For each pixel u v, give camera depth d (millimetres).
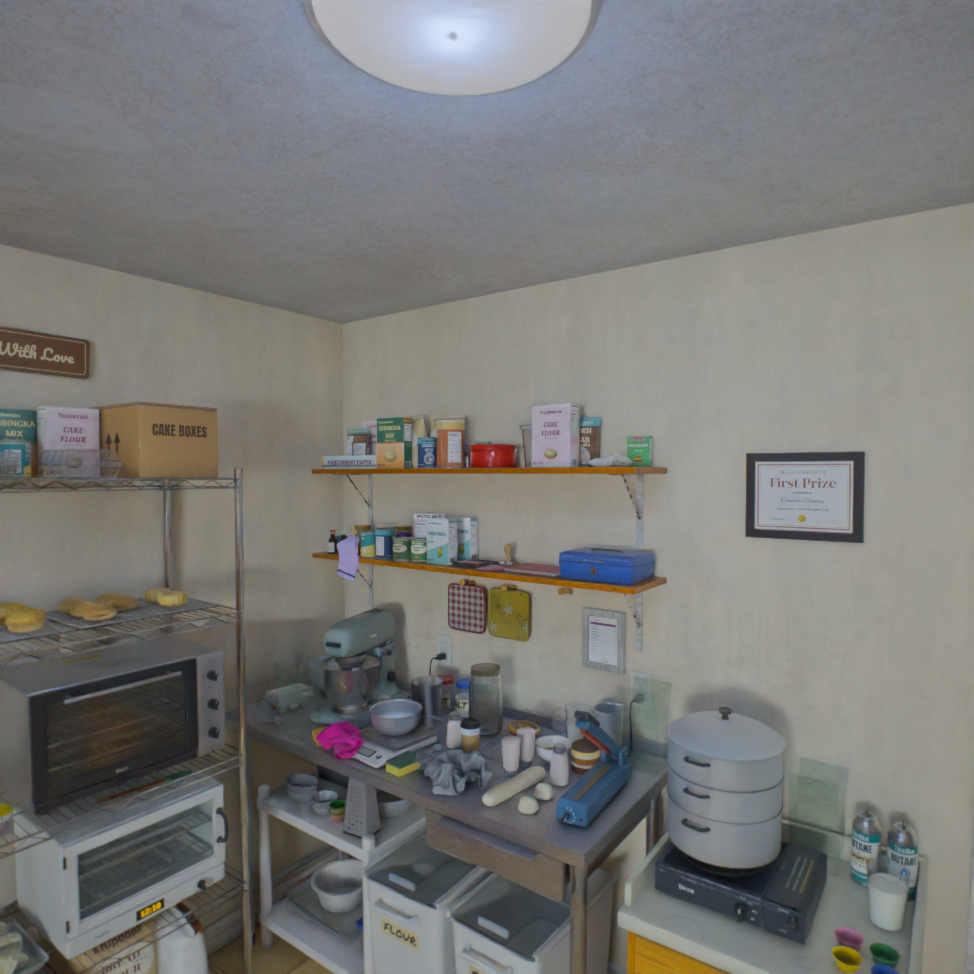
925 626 1626
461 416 2487
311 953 2234
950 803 1599
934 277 1598
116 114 1171
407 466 2411
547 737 2042
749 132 1243
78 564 2012
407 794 1826
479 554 2450
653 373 2036
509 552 2278
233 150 1313
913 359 1630
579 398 2190
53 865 1641
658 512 2036
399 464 2403
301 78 1072
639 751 2055
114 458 1849
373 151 1323
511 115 1189
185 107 1153
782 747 1541
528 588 2325
